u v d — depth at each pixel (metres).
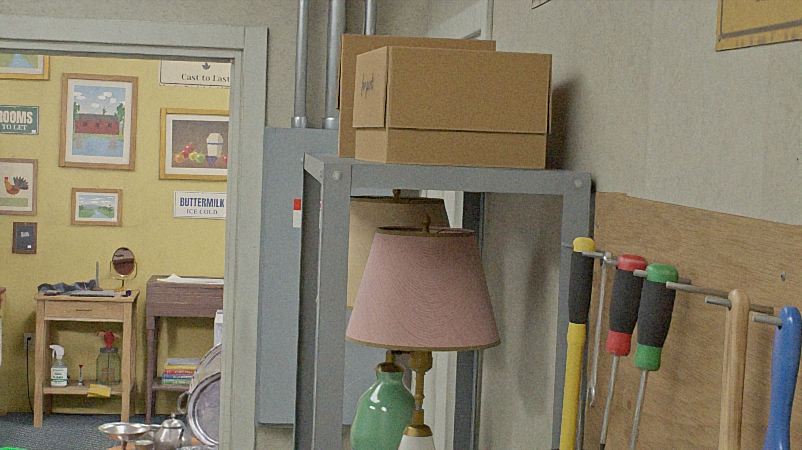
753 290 1.163
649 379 1.460
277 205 3.683
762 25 1.239
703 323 1.290
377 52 1.974
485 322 2.096
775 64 1.212
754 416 1.151
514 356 2.383
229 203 3.826
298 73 3.722
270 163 3.674
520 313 2.341
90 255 8.872
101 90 8.803
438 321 2.049
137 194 8.876
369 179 1.805
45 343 8.815
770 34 1.219
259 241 3.786
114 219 8.858
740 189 1.290
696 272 1.315
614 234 1.622
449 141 1.924
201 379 5.480
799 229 1.069
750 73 1.273
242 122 3.761
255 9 3.758
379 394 2.507
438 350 2.040
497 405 2.533
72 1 3.710
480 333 2.081
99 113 8.811
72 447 7.974
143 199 8.881
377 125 1.941
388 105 1.906
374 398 2.505
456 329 2.055
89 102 8.800
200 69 8.860
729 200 1.319
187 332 8.964
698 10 1.432
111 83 8.806
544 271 2.157
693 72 1.442
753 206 1.255
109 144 8.830
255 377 3.810
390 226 2.196
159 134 8.864
